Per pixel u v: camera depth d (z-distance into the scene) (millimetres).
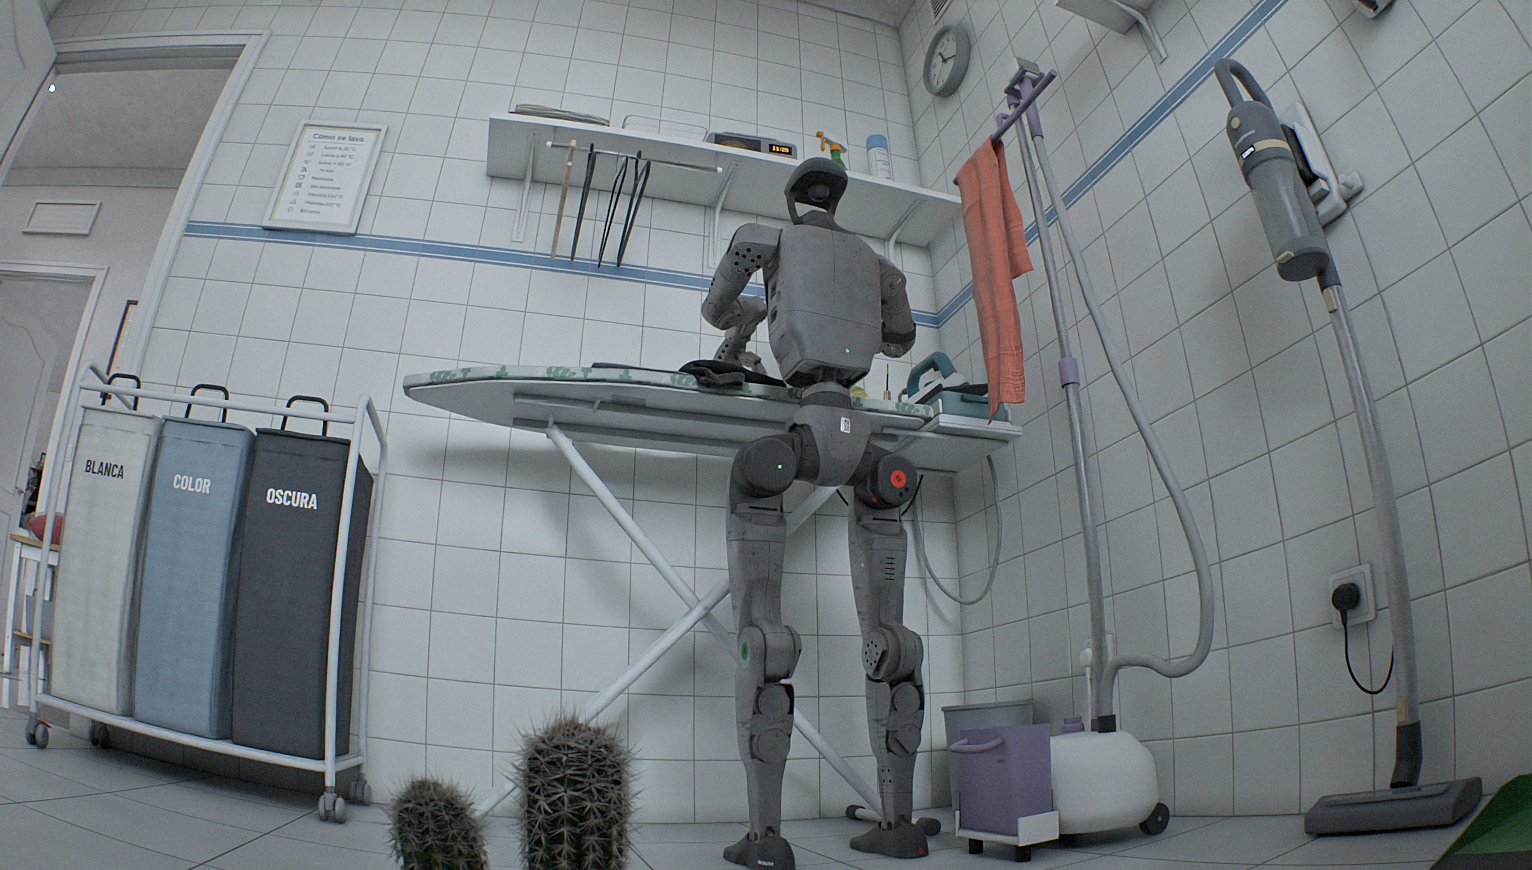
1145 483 1460
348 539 1403
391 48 2110
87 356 2911
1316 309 1080
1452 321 818
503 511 1785
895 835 1196
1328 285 969
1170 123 1435
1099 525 1579
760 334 2157
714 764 1732
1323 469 1046
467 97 2132
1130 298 1550
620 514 1610
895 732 1263
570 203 2115
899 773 1252
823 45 2652
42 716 1300
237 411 1636
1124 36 1569
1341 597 932
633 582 1826
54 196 3040
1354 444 989
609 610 1785
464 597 1688
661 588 1842
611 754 419
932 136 2489
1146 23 1473
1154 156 1485
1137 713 1373
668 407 1639
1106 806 1048
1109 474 1569
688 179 2127
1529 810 483
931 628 2018
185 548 1198
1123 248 1579
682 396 1587
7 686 1601
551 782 390
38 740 916
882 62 2716
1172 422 1404
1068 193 1777
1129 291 1554
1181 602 1318
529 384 1523
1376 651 889
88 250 3055
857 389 1853
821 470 1375
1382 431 938
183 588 1175
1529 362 684
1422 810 619
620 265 2097
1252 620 1146
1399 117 890
